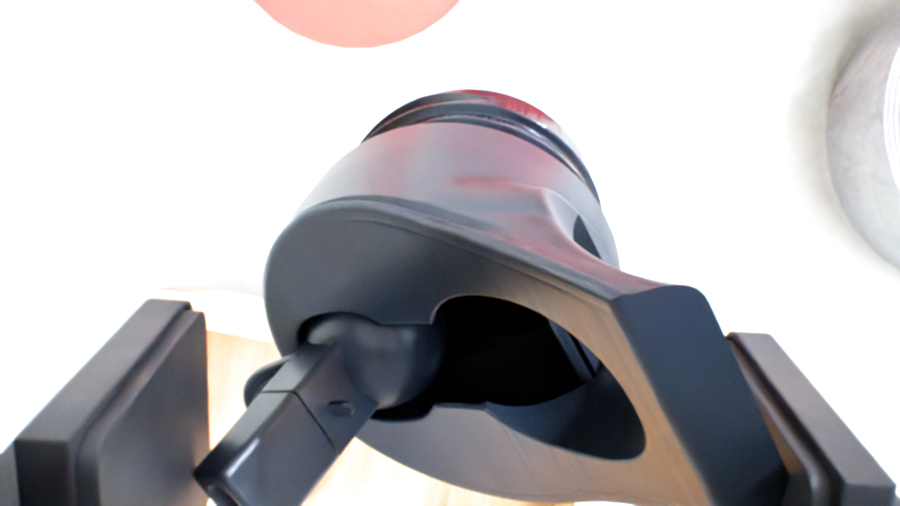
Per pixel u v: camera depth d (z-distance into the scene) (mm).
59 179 332
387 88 332
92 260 331
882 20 332
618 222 331
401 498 318
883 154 285
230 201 331
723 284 330
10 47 333
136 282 331
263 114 332
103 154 332
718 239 330
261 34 333
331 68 332
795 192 331
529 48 332
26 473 83
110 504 88
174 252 331
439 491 318
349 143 332
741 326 330
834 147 320
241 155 332
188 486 116
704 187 331
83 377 94
